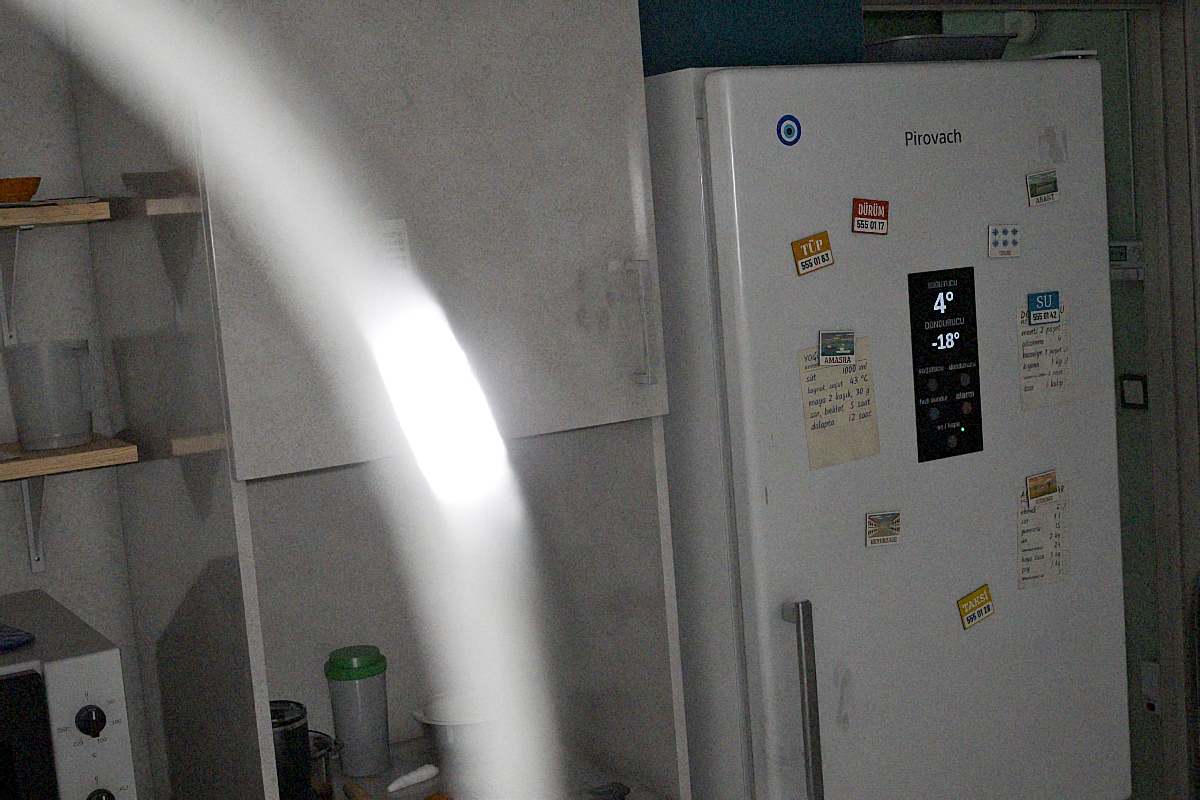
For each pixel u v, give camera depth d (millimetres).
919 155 2176
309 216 75
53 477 2309
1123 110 3785
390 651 2569
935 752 2256
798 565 2113
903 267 2174
